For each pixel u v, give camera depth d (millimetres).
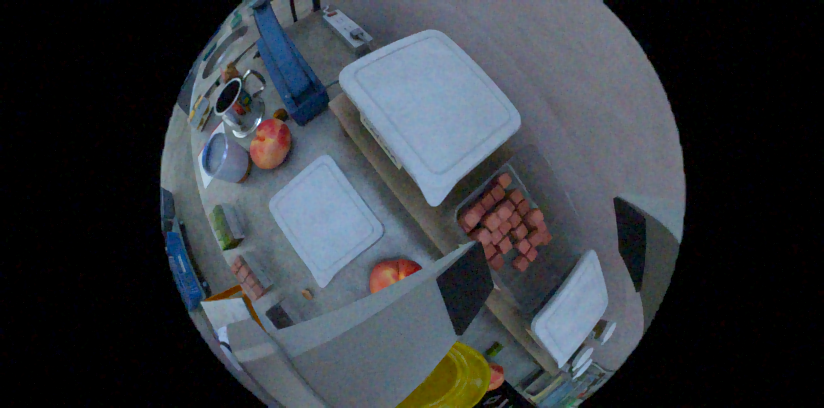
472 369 326
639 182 223
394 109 238
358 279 399
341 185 398
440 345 51
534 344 333
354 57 442
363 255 407
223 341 286
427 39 258
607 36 125
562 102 297
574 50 206
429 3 363
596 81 206
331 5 447
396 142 235
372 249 411
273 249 371
